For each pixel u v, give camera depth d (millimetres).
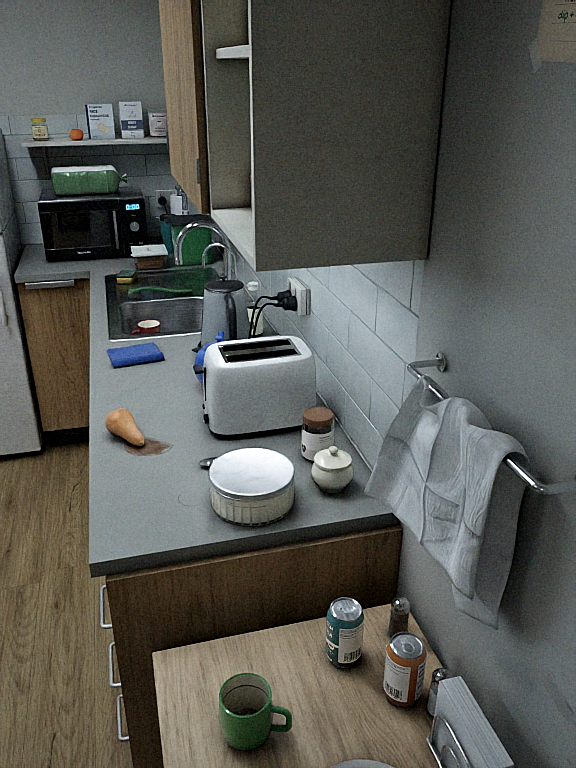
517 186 835
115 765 1779
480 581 939
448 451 931
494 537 910
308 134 956
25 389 3009
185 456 1509
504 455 806
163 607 1249
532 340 840
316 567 1307
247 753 1027
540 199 794
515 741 990
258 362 1520
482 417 884
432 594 1223
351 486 1402
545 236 792
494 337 925
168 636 1282
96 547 1223
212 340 1977
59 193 2964
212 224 2257
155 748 1402
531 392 854
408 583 1331
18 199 3203
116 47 3044
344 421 1619
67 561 2511
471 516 873
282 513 1298
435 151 1016
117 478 1428
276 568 1281
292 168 970
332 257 1045
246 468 1330
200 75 1290
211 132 1321
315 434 1445
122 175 3281
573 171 733
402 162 1010
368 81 947
